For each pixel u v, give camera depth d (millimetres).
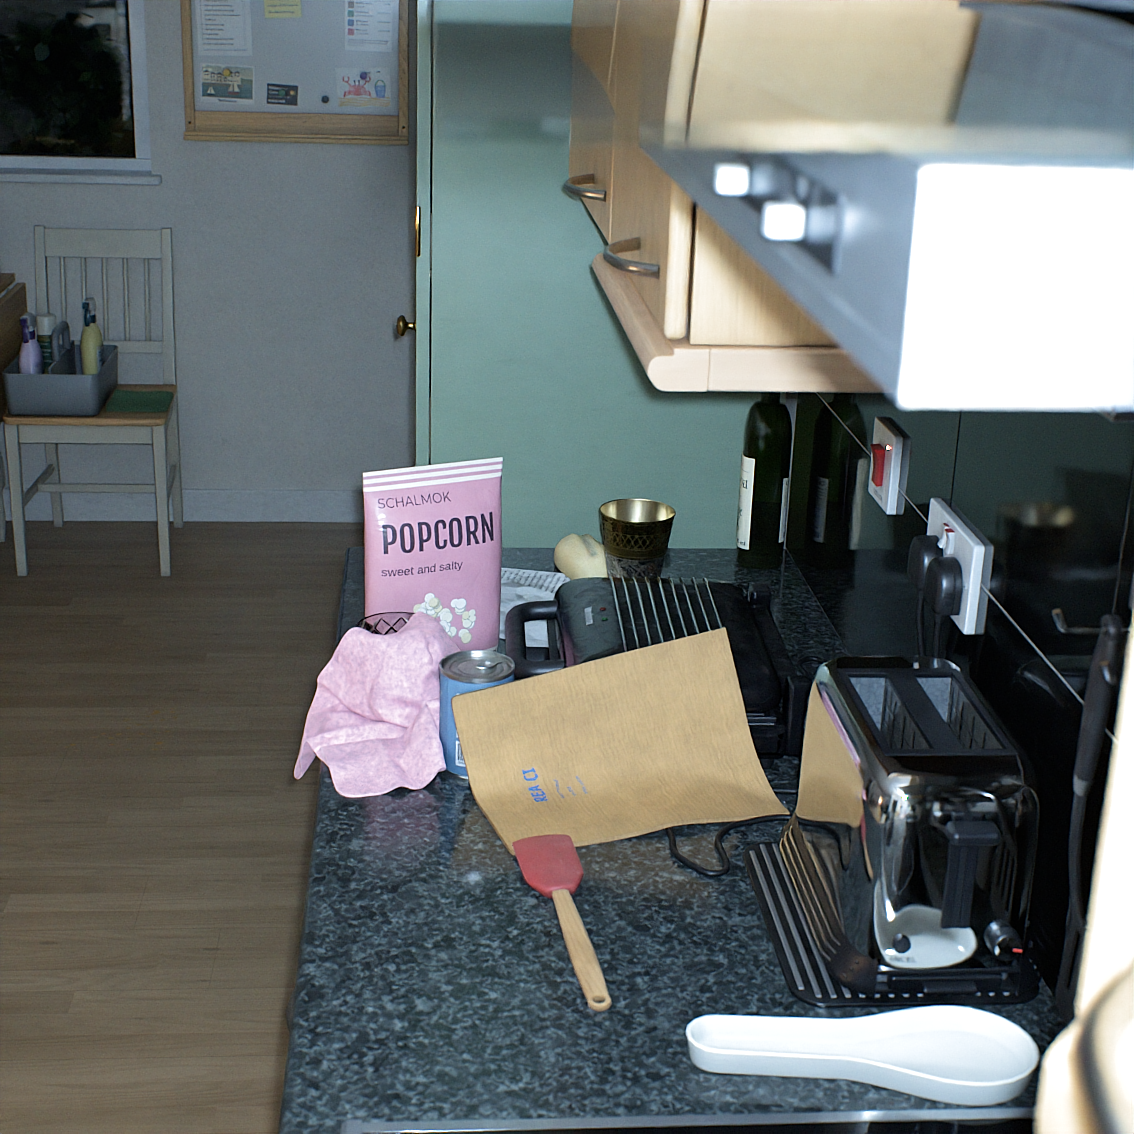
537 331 2344
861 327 511
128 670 4250
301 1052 1311
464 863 1584
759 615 1951
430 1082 1282
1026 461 1471
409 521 1919
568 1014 1368
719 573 2328
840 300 536
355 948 1447
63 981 2999
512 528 2434
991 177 451
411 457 5315
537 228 2298
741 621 1866
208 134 4893
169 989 2986
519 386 2367
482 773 1705
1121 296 464
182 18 4827
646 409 2391
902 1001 1391
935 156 475
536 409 2379
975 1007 1394
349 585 2244
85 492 5261
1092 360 470
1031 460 1459
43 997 2953
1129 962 472
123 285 5010
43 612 4587
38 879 3314
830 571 2165
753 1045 1326
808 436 2289
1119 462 1276
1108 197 455
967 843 1308
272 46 4879
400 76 4922
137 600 4689
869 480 1945
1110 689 1205
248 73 4898
